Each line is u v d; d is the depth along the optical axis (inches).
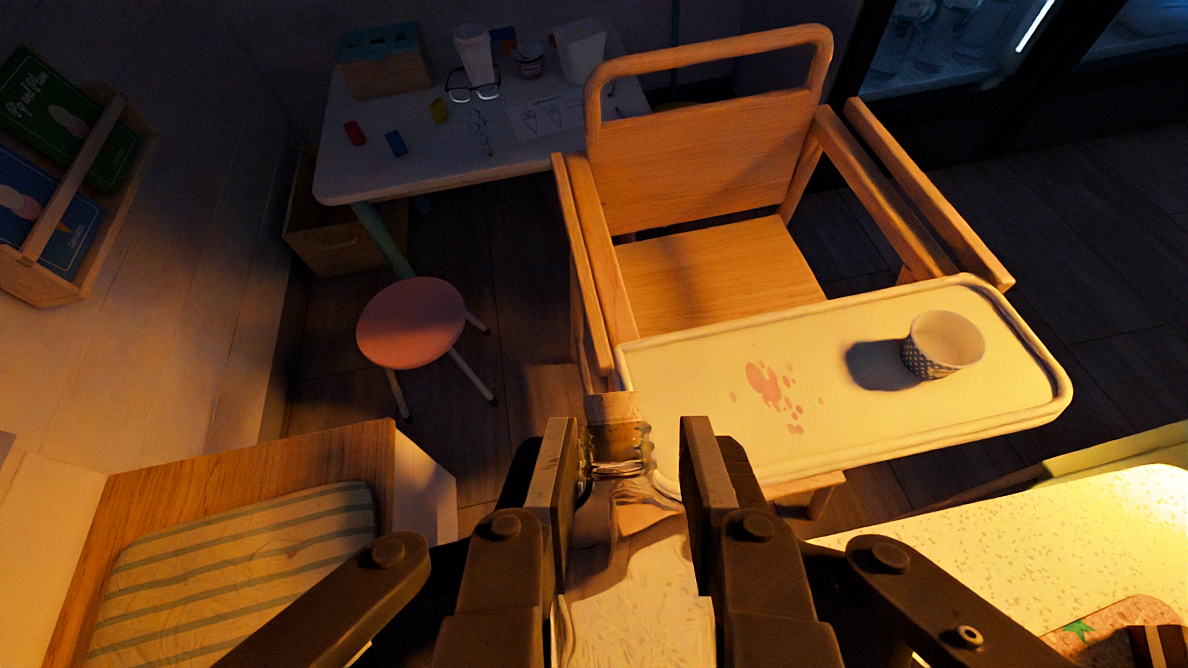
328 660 2.47
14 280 27.88
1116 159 63.96
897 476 44.60
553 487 3.70
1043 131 59.94
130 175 35.65
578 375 52.48
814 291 29.28
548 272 60.46
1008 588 14.53
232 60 56.31
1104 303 52.67
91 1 38.77
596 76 21.88
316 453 30.82
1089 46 50.17
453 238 64.74
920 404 16.57
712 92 76.59
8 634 24.42
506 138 43.49
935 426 16.13
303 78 63.33
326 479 29.86
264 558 26.13
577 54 44.58
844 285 56.31
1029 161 64.88
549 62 49.70
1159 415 45.89
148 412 36.41
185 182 44.97
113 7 40.81
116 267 36.21
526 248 62.87
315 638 2.53
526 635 2.28
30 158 30.98
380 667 3.13
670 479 15.81
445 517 39.62
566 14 63.02
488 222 65.89
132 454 34.49
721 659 3.11
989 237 58.55
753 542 3.03
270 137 61.08
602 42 44.82
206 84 50.80
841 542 15.51
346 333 57.63
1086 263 55.59
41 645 25.68
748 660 2.12
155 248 40.09
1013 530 15.35
